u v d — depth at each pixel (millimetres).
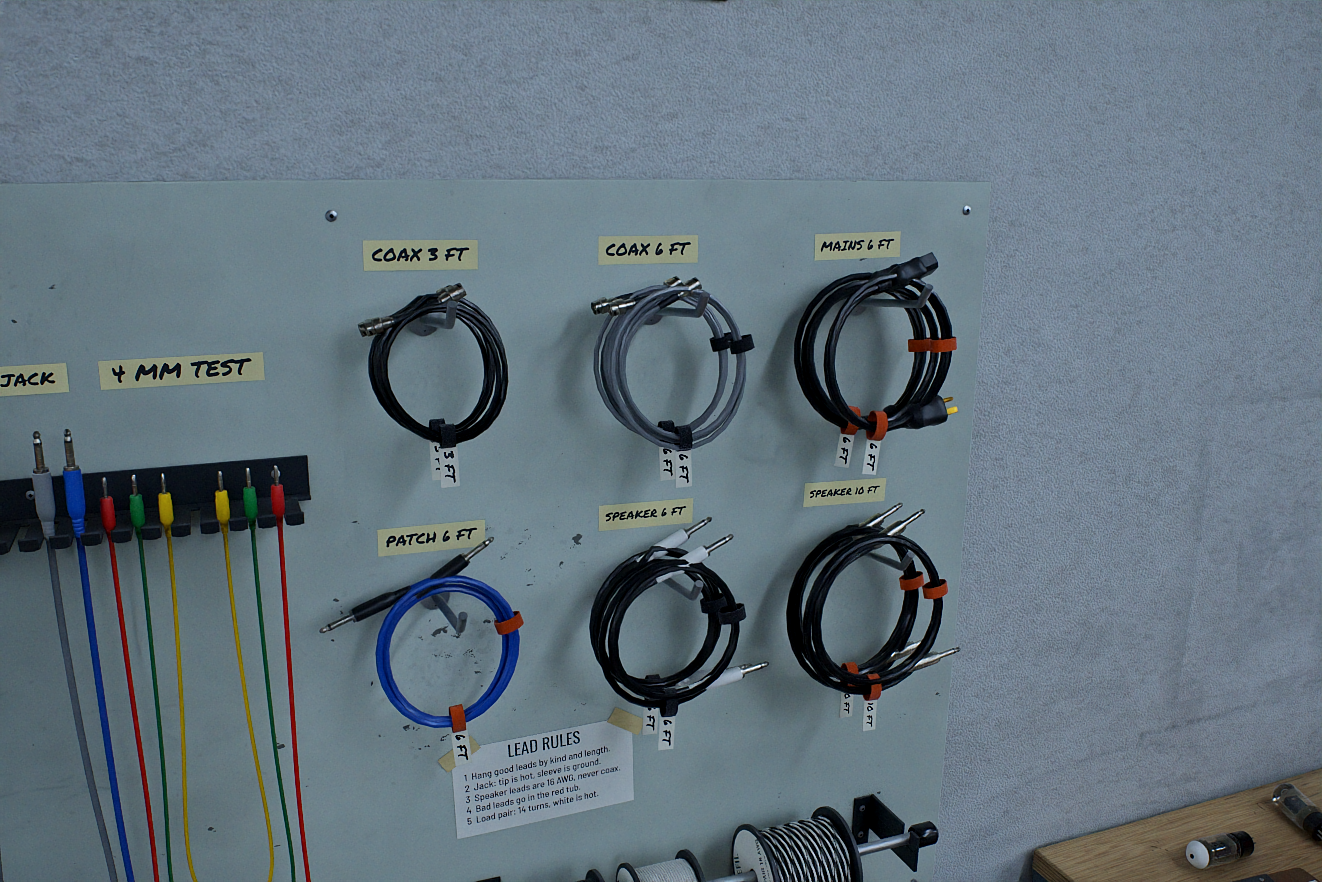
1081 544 1400
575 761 1176
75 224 891
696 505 1159
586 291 1062
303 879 1095
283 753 1058
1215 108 1320
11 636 945
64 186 882
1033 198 1253
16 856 988
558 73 1029
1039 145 1239
